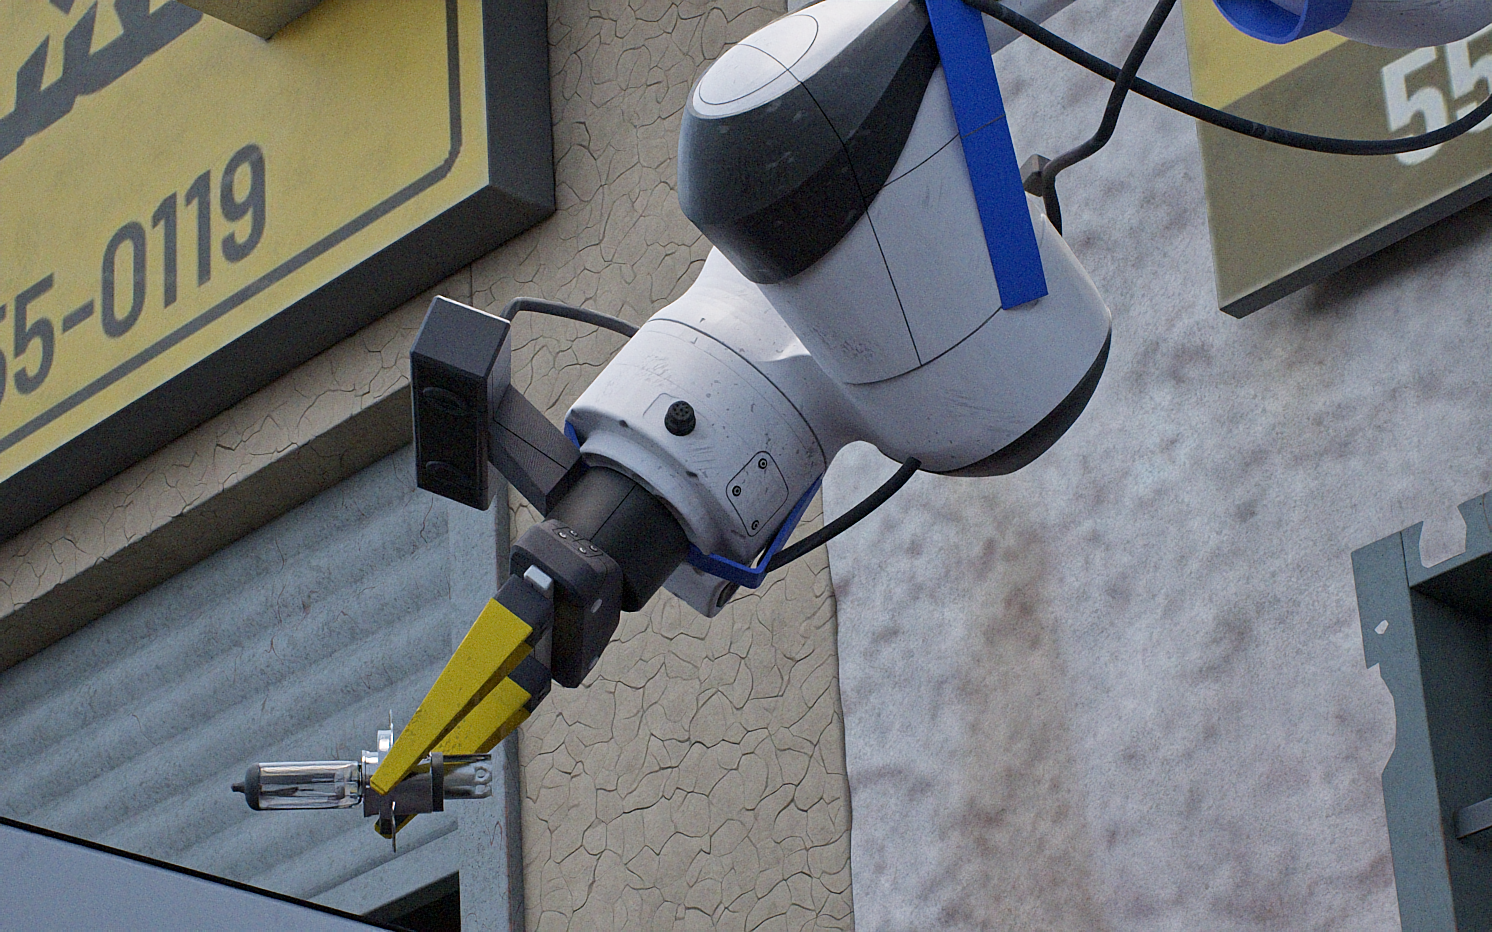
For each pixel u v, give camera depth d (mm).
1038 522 3916
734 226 1447
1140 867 3696
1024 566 3916
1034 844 3800
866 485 4102
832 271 1452
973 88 1450
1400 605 3564
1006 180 1460
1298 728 3607
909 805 3943
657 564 1534
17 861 651
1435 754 3500
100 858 663
